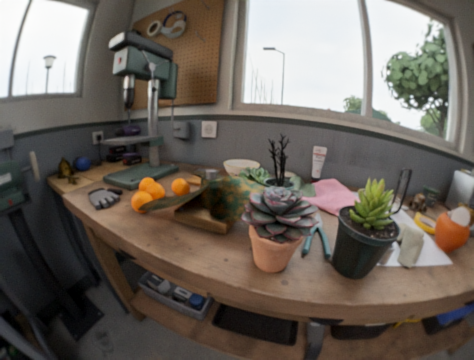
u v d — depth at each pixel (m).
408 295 0.161
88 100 0.756
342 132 0.672
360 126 0.636
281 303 0.216
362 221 0.228
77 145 0.756
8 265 0.265
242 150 0.842
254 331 0.609
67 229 0.686
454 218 0.207
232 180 0.423
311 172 0.769
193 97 0.812
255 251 0.258
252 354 0.494
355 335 0.466
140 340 0.604
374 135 0.623
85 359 0.334
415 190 0.604
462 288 0.107
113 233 0.314
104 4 0.526
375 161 0.653
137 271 1.123
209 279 0.245
